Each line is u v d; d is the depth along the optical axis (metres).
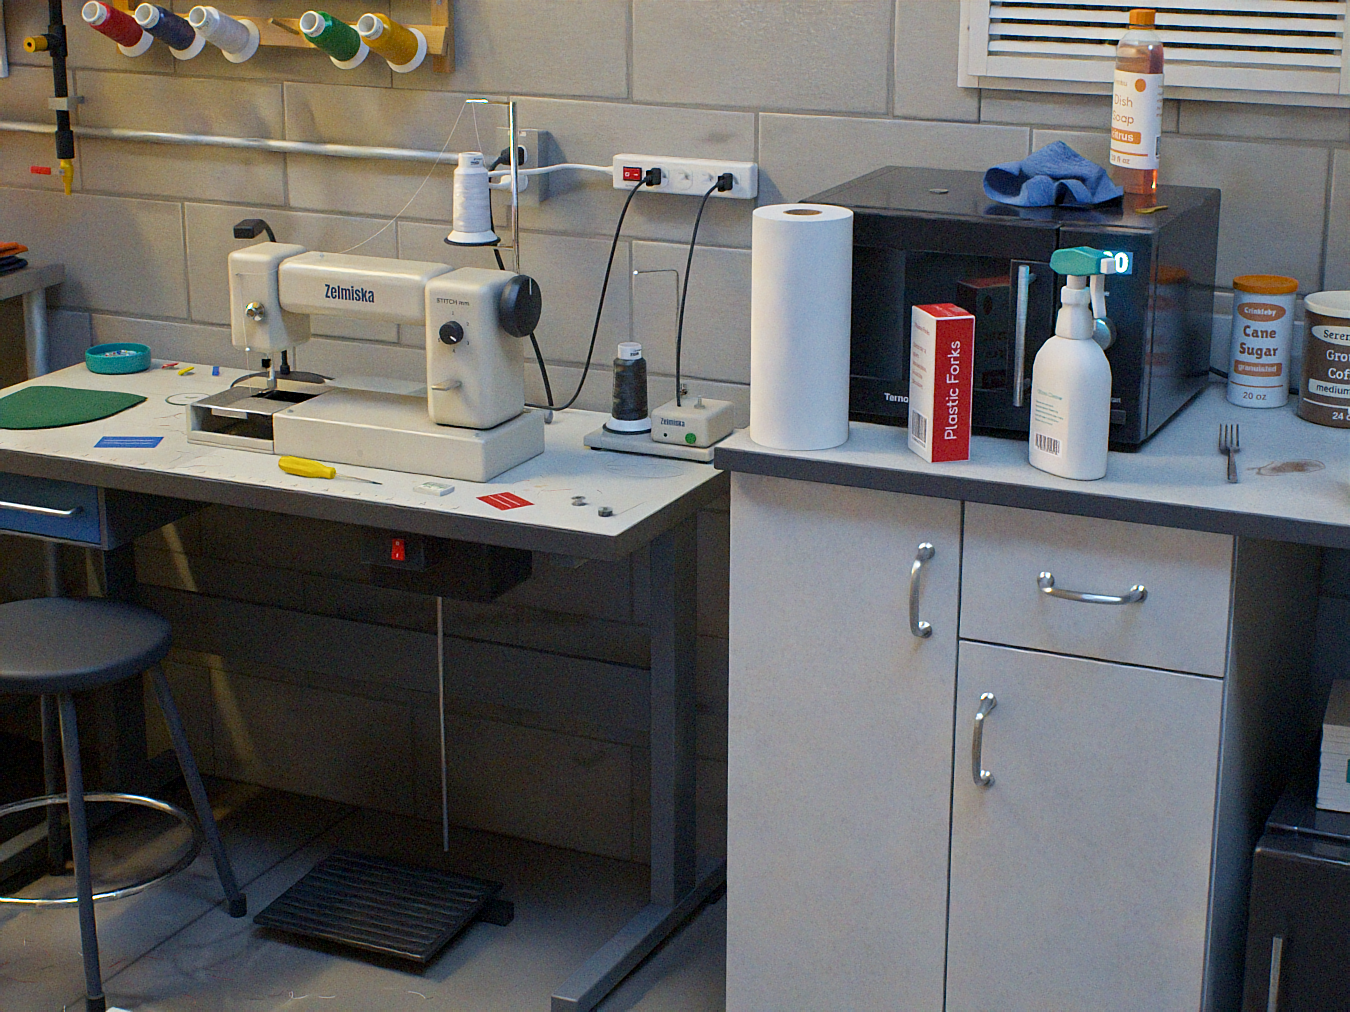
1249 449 2.936
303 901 3.687
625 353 3.485
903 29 3.367
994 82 3.318
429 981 3.537
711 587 3.729
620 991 3.507
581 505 3.232
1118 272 2.858
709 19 3.489
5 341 4.208
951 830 2.988
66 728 3.410
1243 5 3.141
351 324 3.888
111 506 3.515
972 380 2.861
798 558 2.971
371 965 3.584
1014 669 2.885
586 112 3.611
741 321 3.589
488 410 3.347
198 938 3.668
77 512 3.510
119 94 3.968
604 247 3.658
